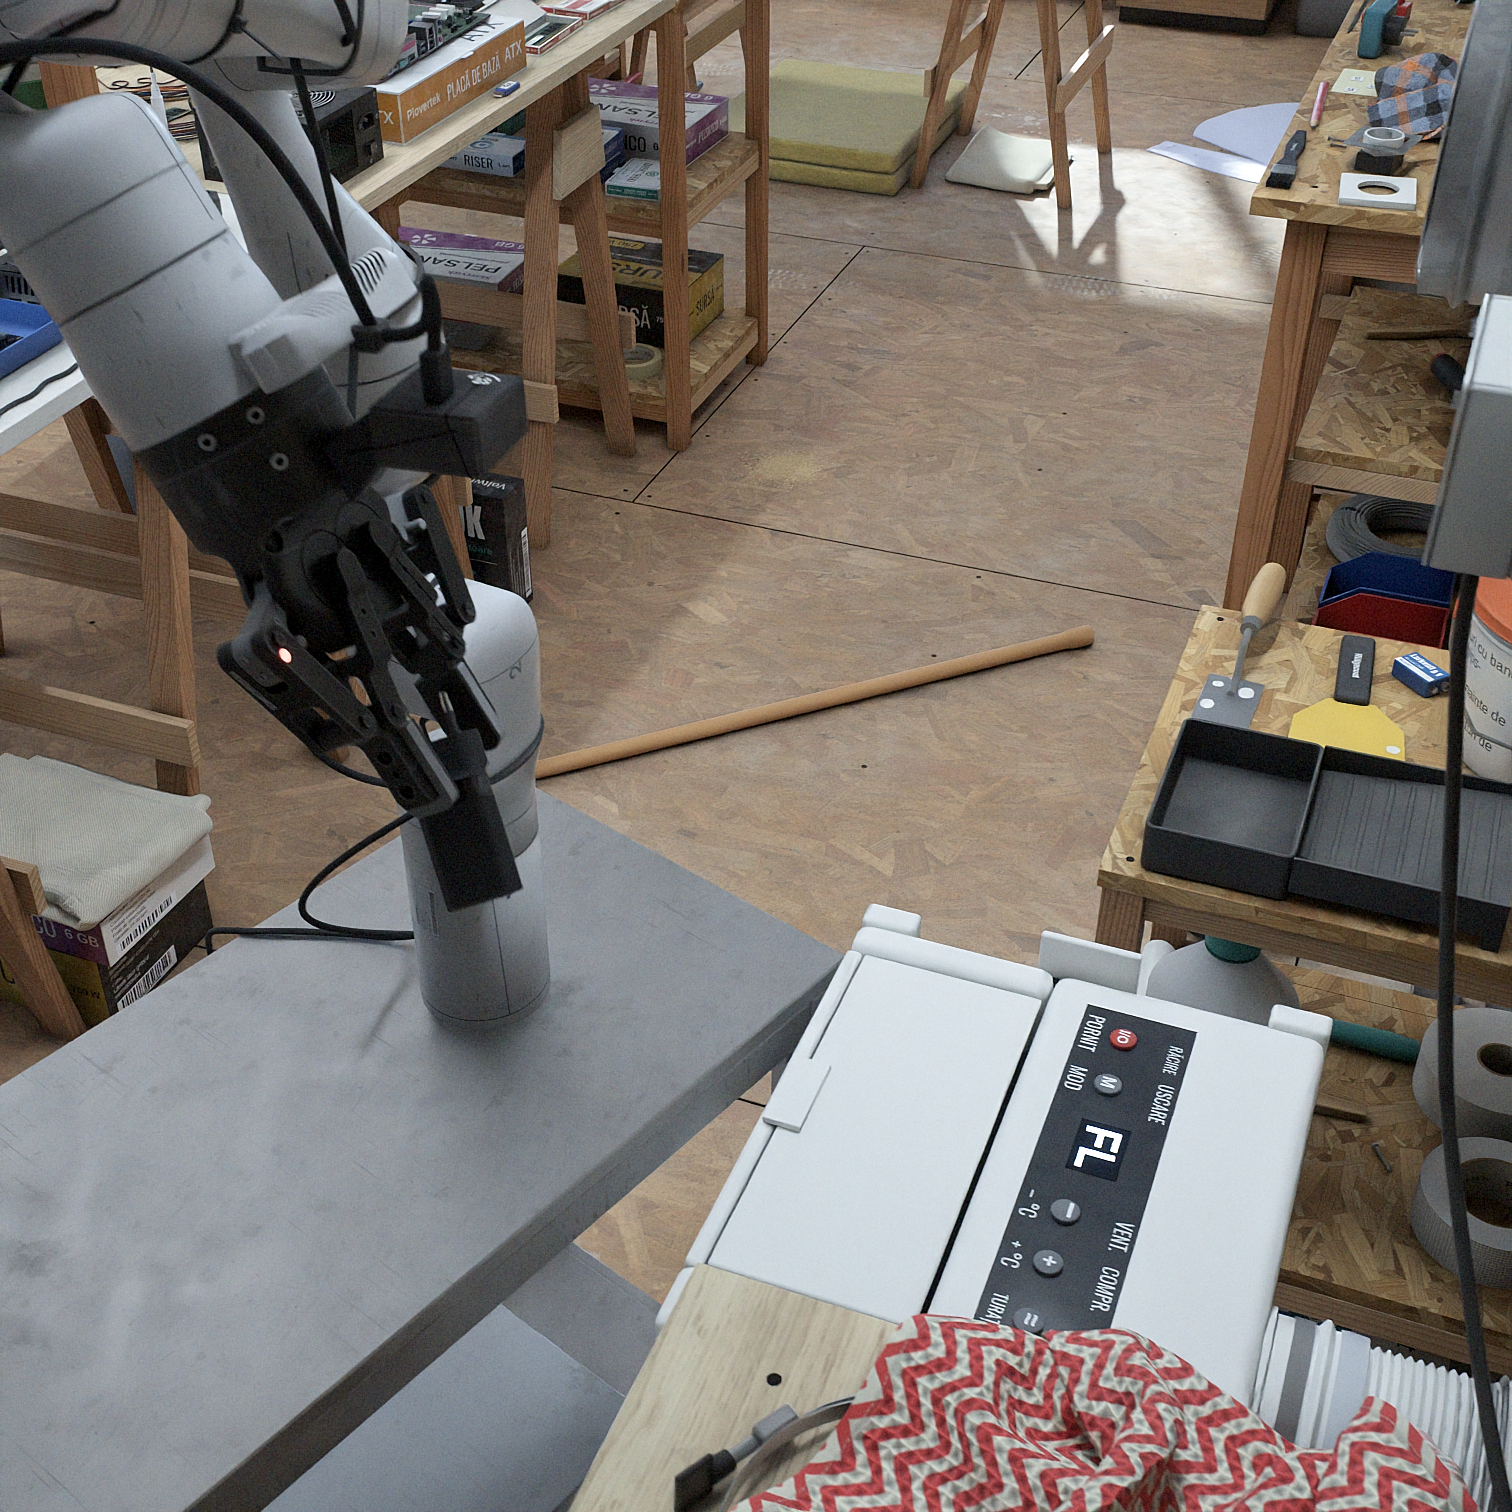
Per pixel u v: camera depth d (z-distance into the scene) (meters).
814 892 2.572
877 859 2.628
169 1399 1.140
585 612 3.131
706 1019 1.392
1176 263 4.285
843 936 2.502
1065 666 3.006
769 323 4.033
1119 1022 1.340
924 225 4.467
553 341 3.153
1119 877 1.565
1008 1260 1.176
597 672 2.991
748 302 3.801
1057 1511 0.817
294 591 0.718
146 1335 1.175
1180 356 3.903
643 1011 1.398
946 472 3.512
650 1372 0.957
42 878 2.265
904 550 3.290
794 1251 1.185
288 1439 1.131
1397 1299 1.725
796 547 3.297
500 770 1.263
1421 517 2.940
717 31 4.806
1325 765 1.636
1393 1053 1.950
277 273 1.031
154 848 2.308
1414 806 1.586
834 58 5.467
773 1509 0.879
